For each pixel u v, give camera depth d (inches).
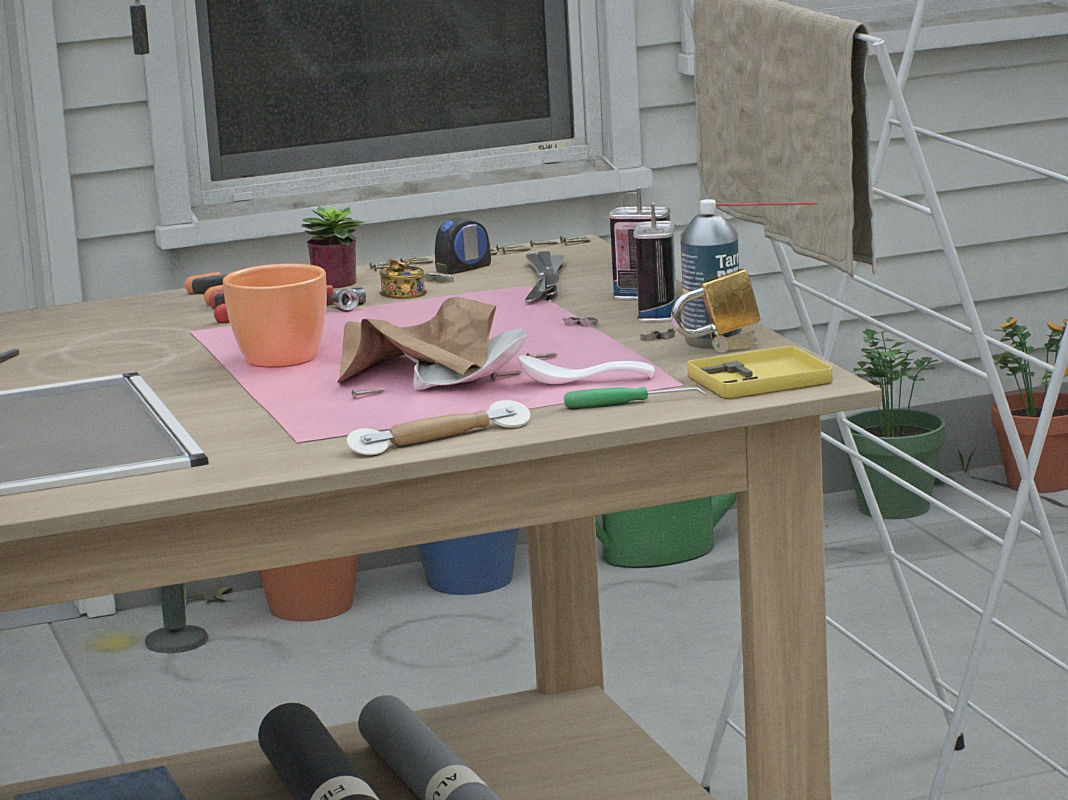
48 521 104.63
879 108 204.38
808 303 206.29
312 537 110.52
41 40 181.35
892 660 176.34
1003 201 209.88
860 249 130.21
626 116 196.62
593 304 132.45
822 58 128.40
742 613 119.36
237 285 122.98
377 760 142.10
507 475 112.71
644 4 196.22
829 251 130.76
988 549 195.94
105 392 121.82
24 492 107.90
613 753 141.26
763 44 134.57
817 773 121.22
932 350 135.20
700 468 115.59
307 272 126.16
